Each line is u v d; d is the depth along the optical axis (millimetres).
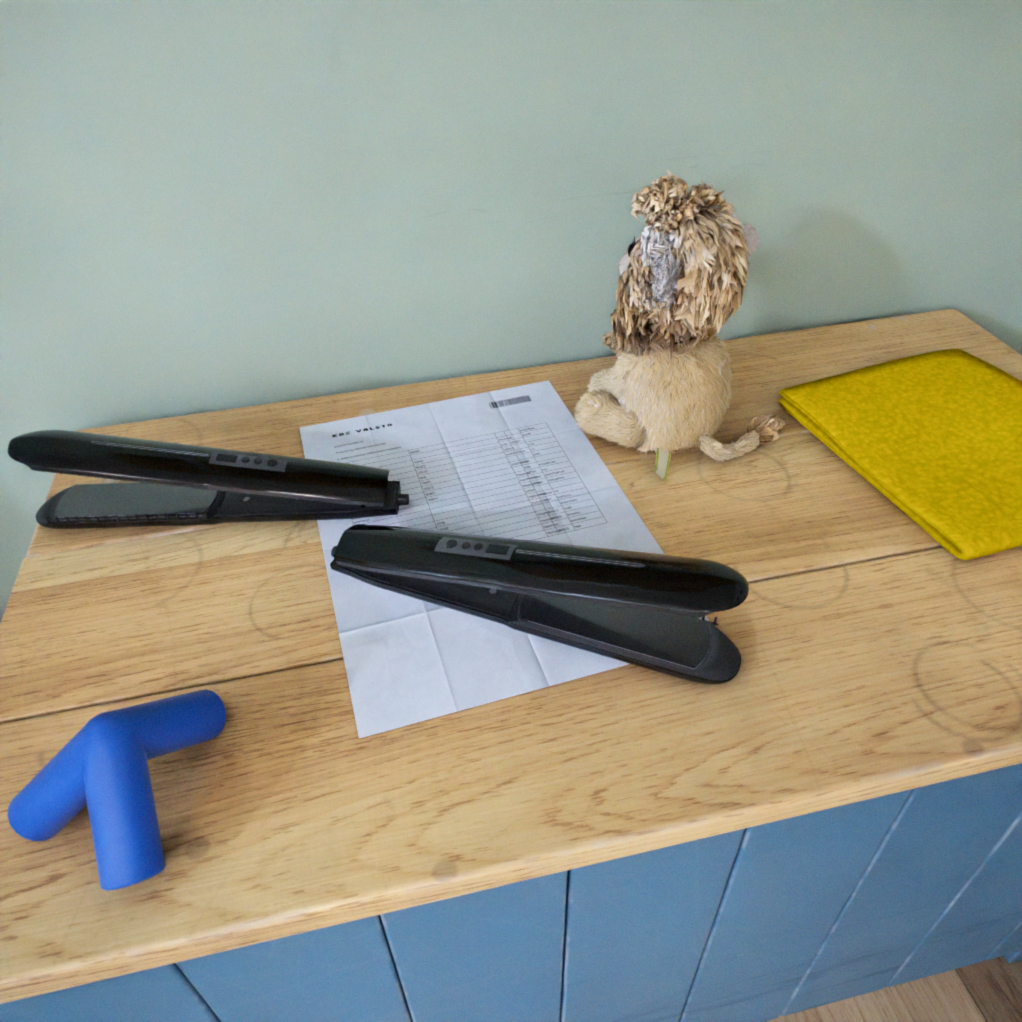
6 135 519
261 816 382
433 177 595
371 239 614
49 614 485
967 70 632
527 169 606
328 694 435
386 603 484
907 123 649
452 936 423
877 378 629
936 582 485
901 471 550
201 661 455
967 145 673
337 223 601
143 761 357
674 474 572
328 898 352
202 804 387
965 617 464
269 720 423
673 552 512
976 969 737
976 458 558
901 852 487
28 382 628
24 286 581
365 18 521
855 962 616
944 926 606
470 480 572
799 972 601
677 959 523
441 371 702
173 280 602
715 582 397
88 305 600
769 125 625
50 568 516
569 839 369
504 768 398
